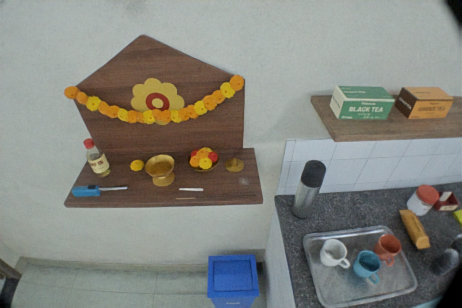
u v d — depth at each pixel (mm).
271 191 995
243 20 553
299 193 820
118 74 629
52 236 1286
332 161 861
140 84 649
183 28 564
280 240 943
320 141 795
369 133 542
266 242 1305
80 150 830
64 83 653
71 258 1493
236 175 725
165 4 527
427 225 825
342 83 664
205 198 664
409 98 569
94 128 750
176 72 628
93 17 538
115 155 821
